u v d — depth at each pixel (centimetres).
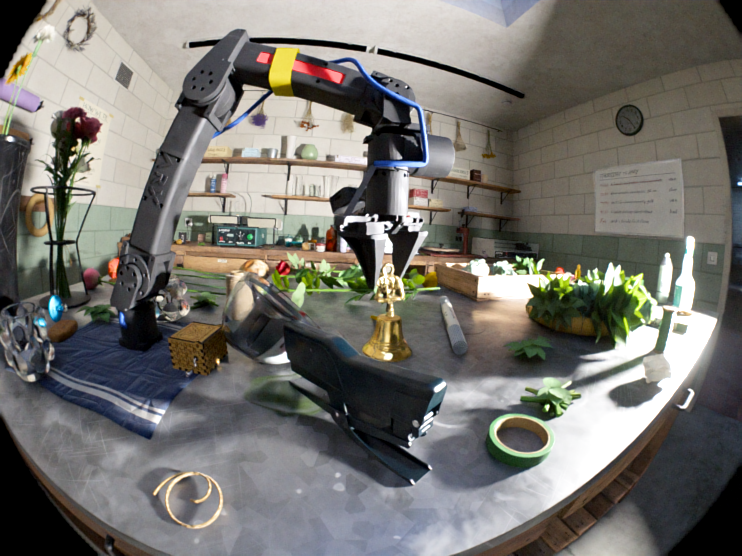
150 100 162.8
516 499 11.4
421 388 14.1
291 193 244.7
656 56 84.9
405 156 32.4
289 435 18.2
